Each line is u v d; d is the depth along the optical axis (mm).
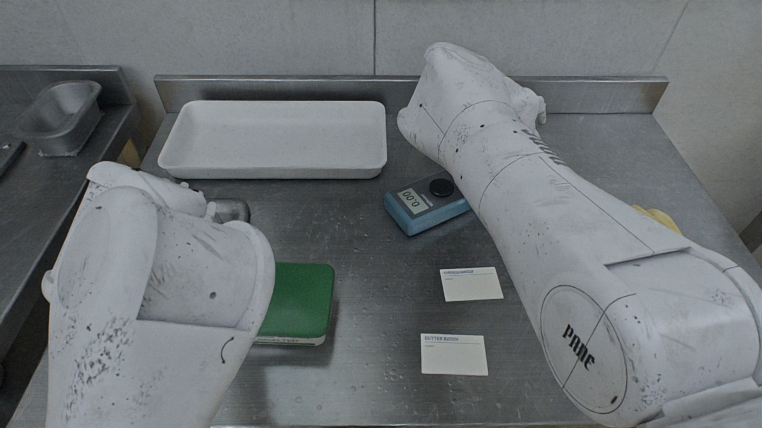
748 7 881
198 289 246
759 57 960
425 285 673
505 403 559
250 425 537
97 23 881
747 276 243
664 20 897
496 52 941
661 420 221
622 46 936
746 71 984
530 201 309
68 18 873
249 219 756
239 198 789
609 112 972
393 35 910
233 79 899
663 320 223
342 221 756
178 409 233
